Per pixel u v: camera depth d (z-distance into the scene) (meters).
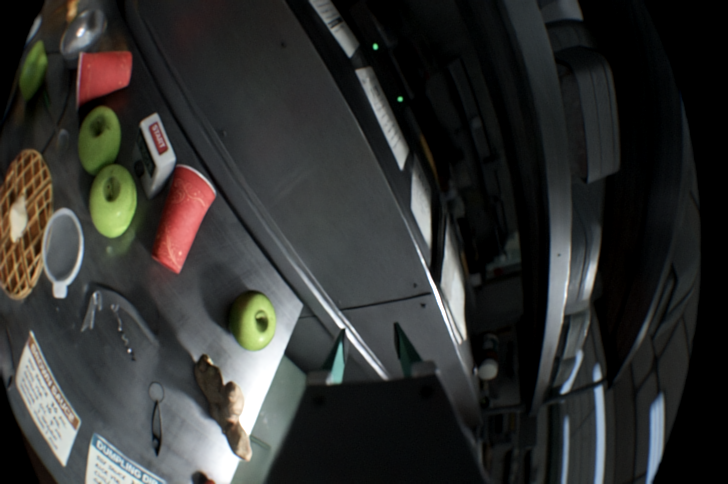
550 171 0.190
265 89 0.247
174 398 0.236
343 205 0.312
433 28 1.924
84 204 0.161
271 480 0.054
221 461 0.261
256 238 0.429
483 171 2.354
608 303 0.425
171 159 0.236
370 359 0.553
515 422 2.639
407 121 1.762
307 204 0.335
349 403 0.094
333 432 0.077
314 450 0.068
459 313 0.386
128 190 0.186
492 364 0.535
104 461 0.105
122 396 0.170
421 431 0.070
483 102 2.162
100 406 0.134
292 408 0.670
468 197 2.883
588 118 0.140
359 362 0.571
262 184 0.344
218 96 0.272
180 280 0.286
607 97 0.106
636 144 0.150
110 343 0.175
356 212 0.310
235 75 0.245
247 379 0.341
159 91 0.292
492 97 0.455
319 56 0.207
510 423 2.716
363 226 0.320
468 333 0.529
